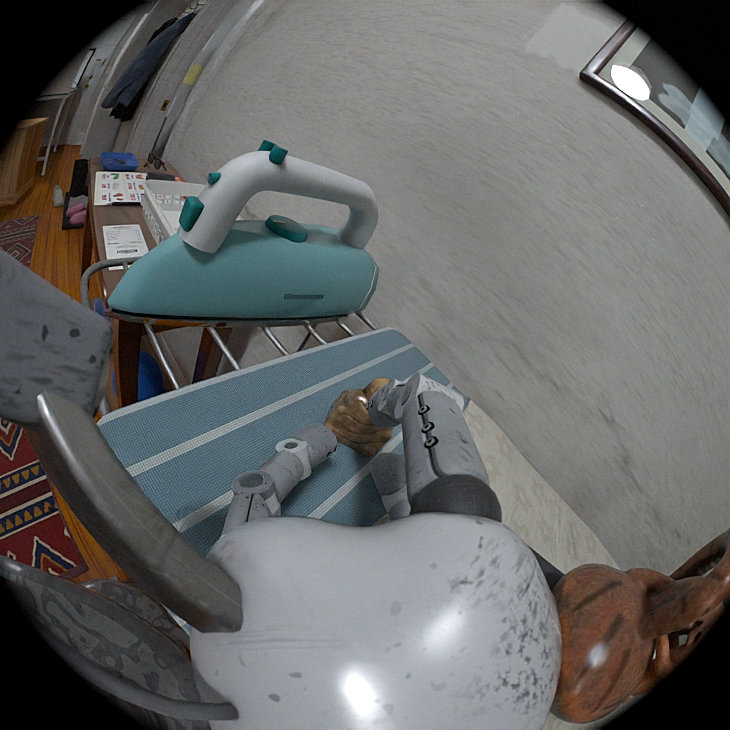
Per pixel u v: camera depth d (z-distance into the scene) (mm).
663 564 270
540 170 297
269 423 179
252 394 186
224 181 154
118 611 191
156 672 149
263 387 196
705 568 73
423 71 318
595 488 348
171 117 1513
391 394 122
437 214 388
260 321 251
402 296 447
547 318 348
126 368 413
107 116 1076
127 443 112
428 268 416
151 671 146
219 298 209
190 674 182
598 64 164
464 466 59
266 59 449
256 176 163
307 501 155
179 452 129
